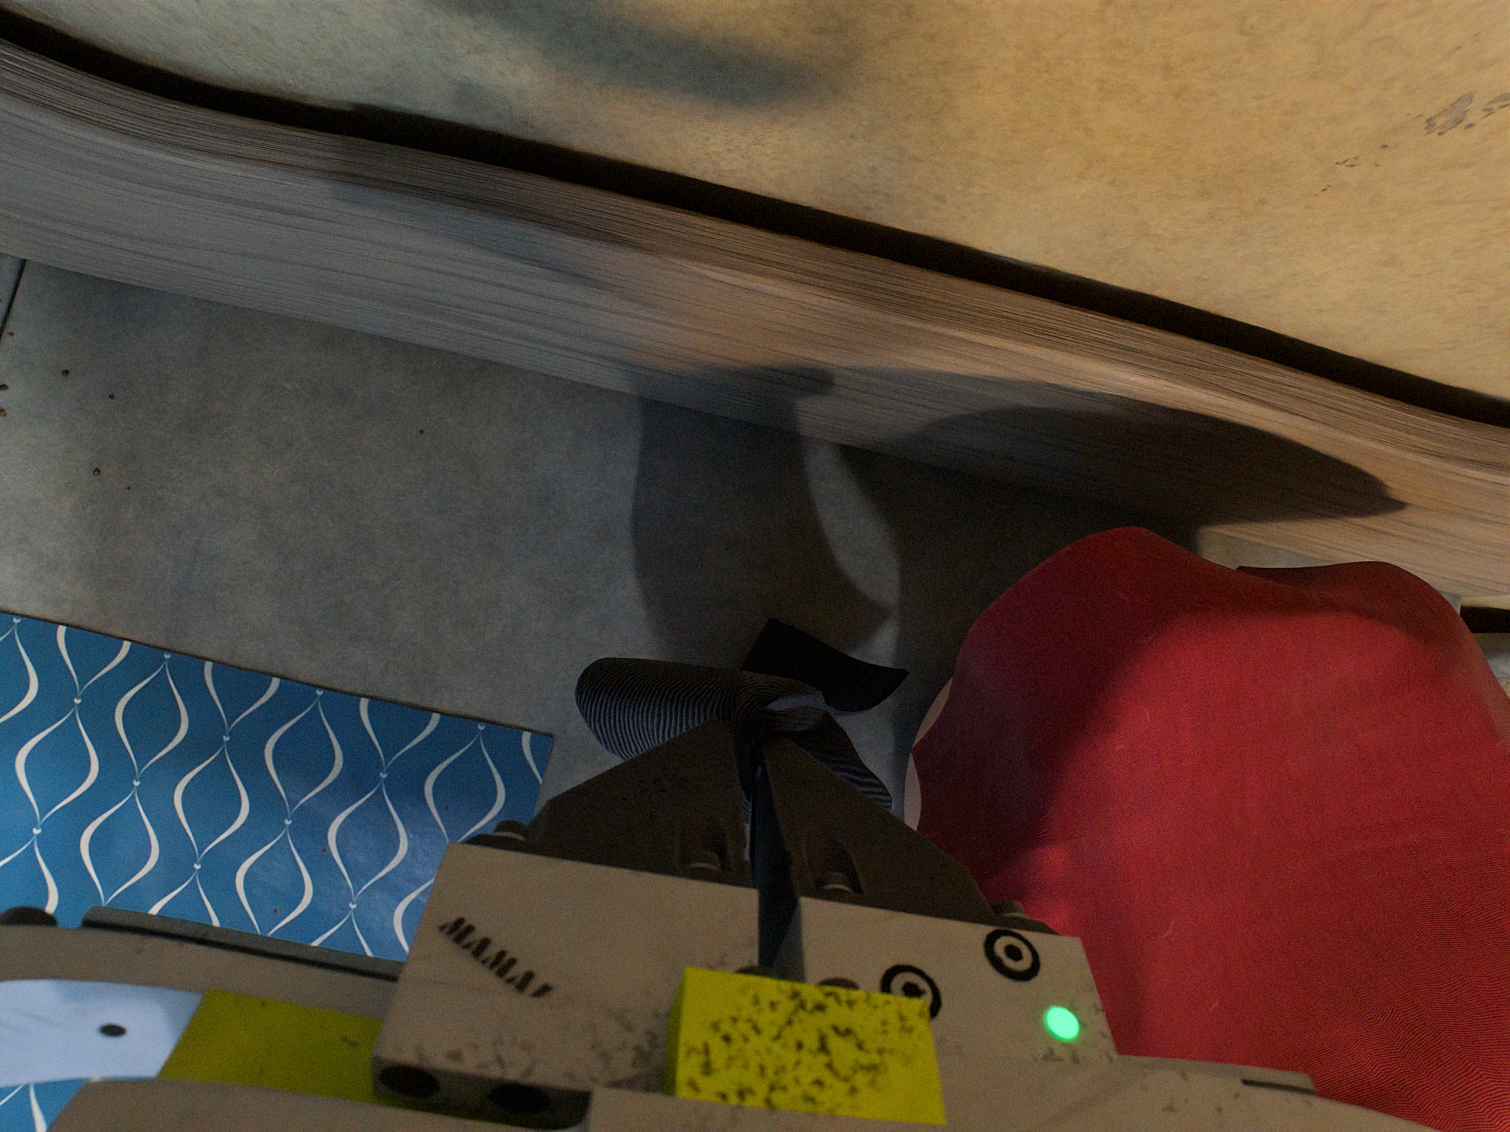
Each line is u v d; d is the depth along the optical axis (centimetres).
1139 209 22.0
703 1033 9.0
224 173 24.0
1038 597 24.9
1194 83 17.2
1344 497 30.7
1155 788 23.0
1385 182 18.6
